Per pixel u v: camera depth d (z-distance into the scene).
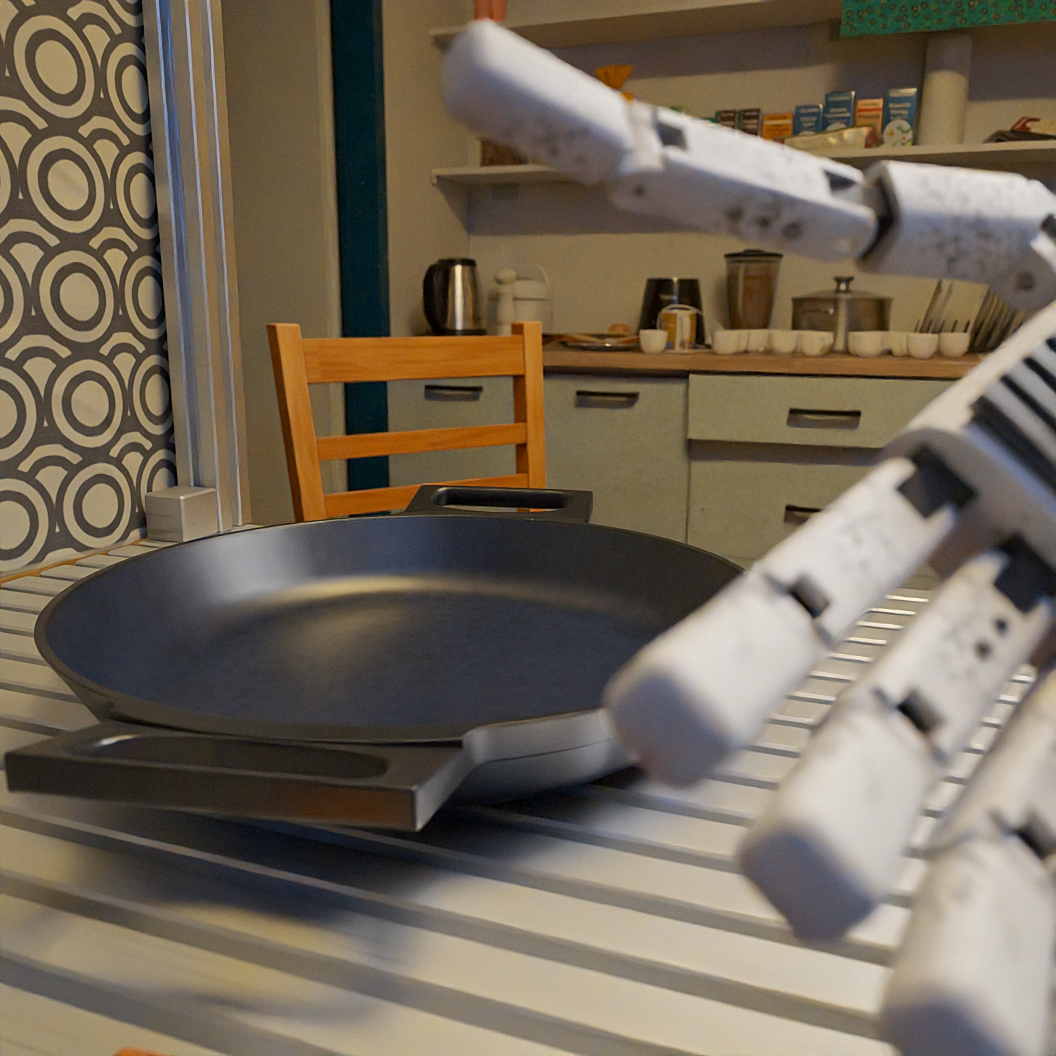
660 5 2.404
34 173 0.644
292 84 2.466
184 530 0.743
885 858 0.099
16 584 0.636
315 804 0.253
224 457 0.776
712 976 0.270
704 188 0.169
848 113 2.443
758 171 0.174
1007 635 0.144
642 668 0.103
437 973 0.270
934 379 2.104
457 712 0.425
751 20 2.476
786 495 2.249
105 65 0.686
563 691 0.449
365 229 2.488
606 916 0.295
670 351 2.356
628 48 2.689
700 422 2.236
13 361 0.643
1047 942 0.107
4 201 0.627
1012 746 0.134
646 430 2.338
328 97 2.467
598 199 2.803
